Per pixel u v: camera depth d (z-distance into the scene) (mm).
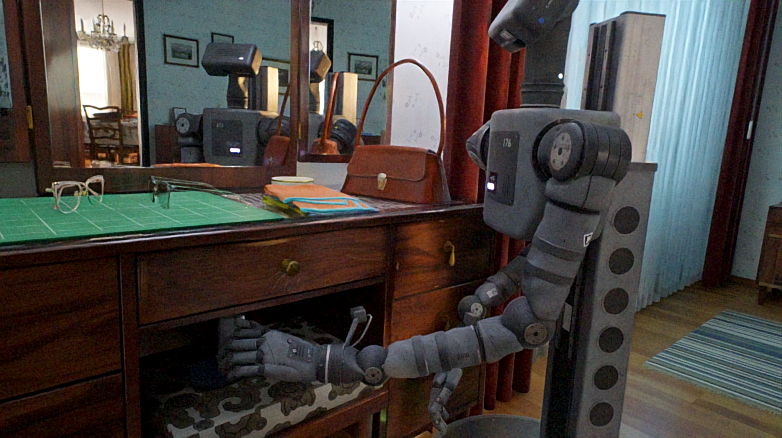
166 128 1040
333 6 1240
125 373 670
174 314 701
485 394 1606
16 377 589
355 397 915
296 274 794
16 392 592
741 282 3311
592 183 678
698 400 1786
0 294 566
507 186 852
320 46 1241
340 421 883
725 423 1648
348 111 1309
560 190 697
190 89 1059
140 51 985
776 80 3105
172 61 1027
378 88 1341
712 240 3103
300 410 823
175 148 1058
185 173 1084
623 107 850
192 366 810
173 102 1041
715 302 2923
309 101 1251
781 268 2823
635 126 861
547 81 837
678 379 1936
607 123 786
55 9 886
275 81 1186
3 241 574
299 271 798
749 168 3240
